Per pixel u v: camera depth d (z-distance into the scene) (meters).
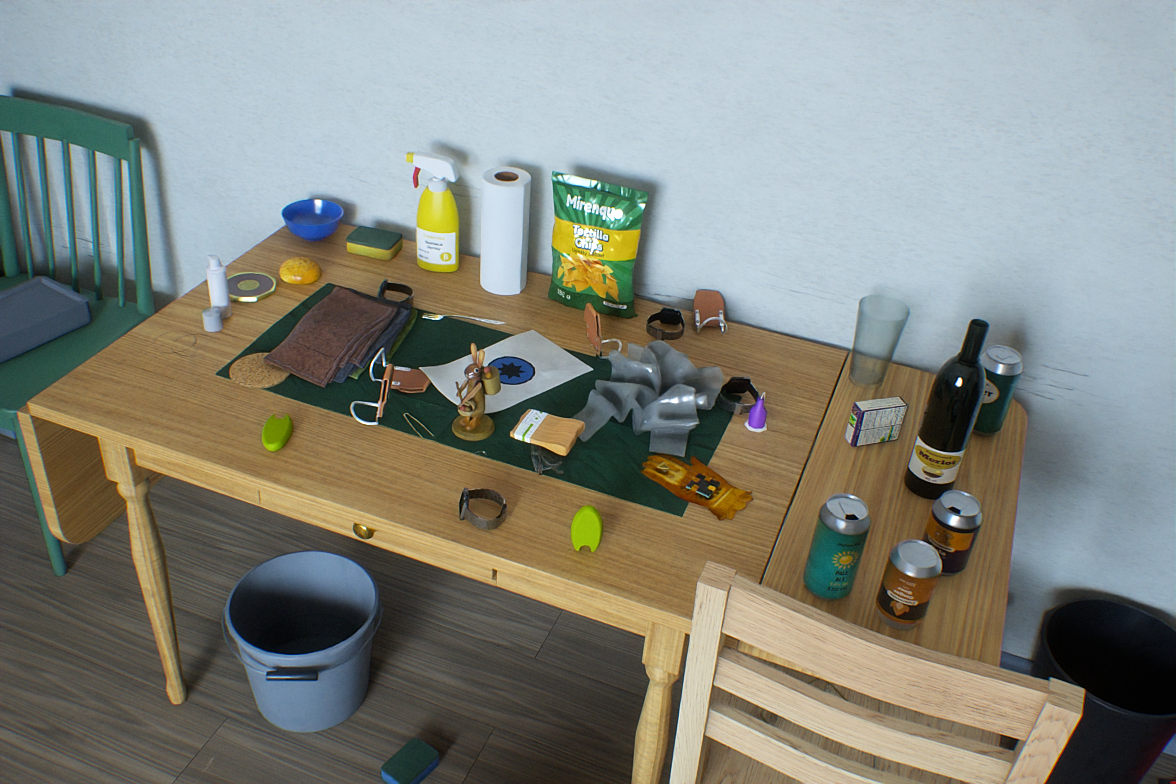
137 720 2.155
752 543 1.598
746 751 1.397
